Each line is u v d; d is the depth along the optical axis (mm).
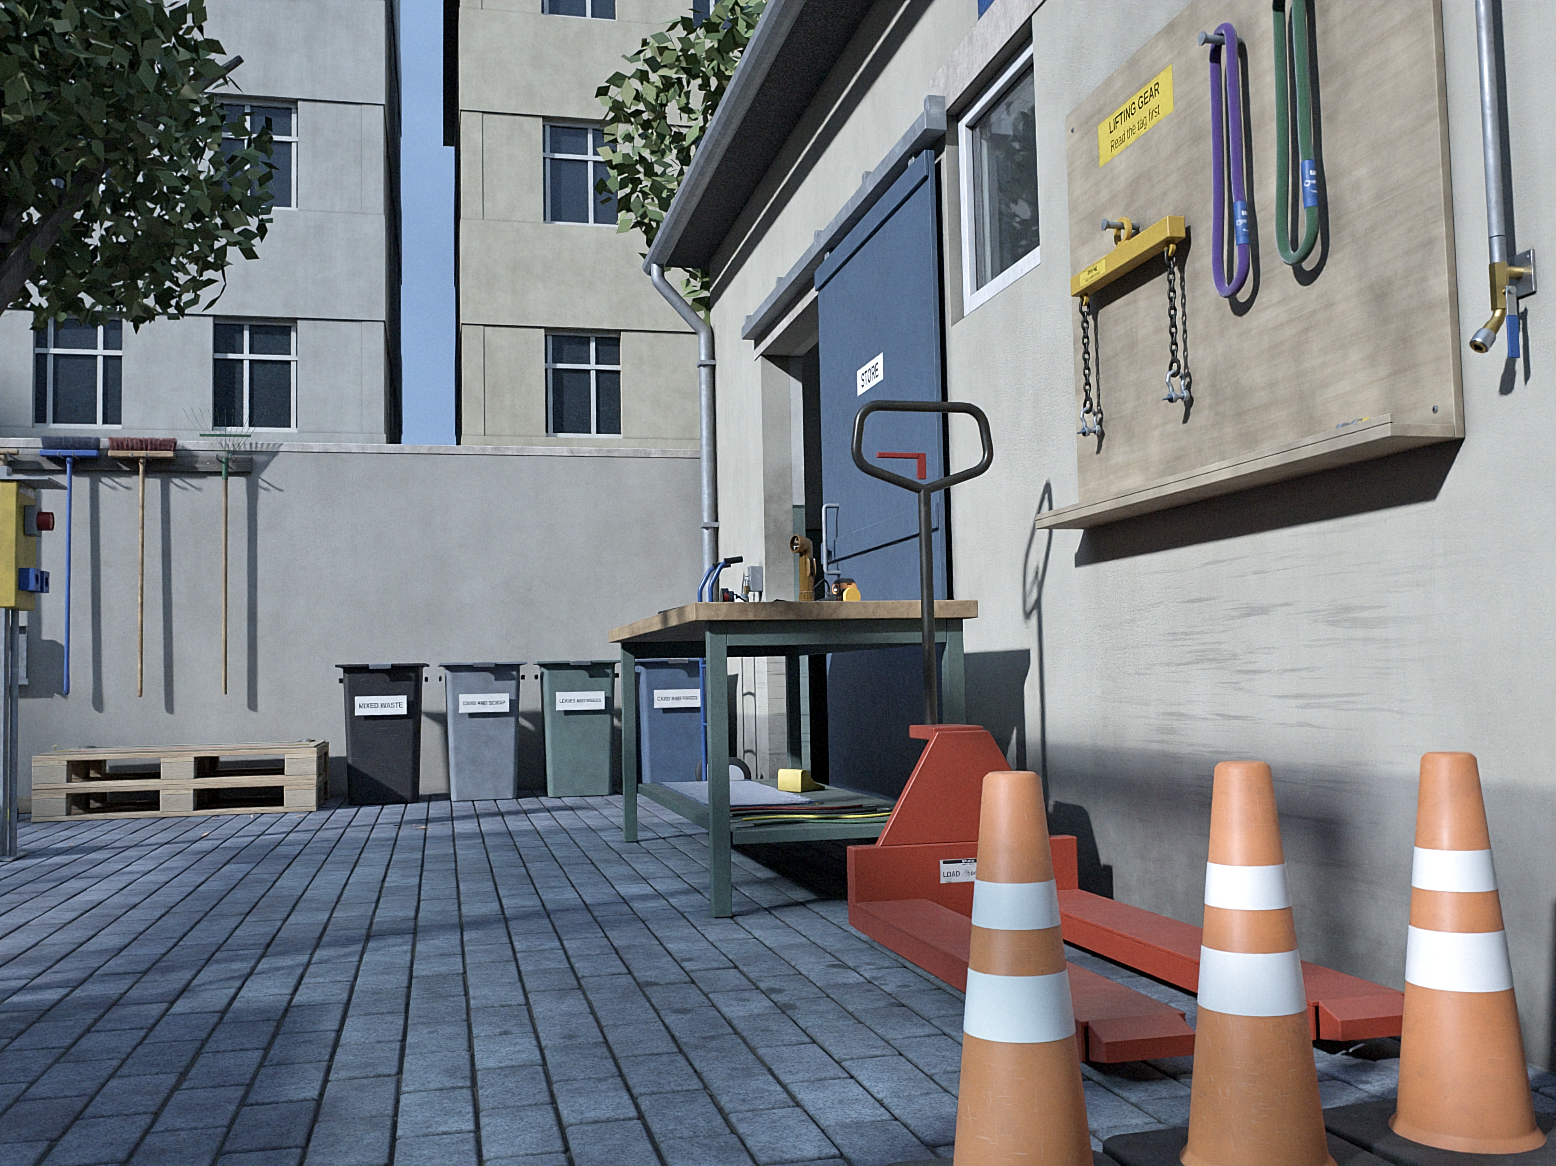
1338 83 2362
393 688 6822
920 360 4355
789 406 6741
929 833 3062
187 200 10355
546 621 7645
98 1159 1708
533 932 3213
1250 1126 1493
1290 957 1526
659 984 2648
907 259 4469
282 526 7358
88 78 10790
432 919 3429
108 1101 1949
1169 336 2919
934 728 3113
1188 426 2848
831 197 5495
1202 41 2627
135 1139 1783
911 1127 1775
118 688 7123
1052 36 3509
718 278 7727
